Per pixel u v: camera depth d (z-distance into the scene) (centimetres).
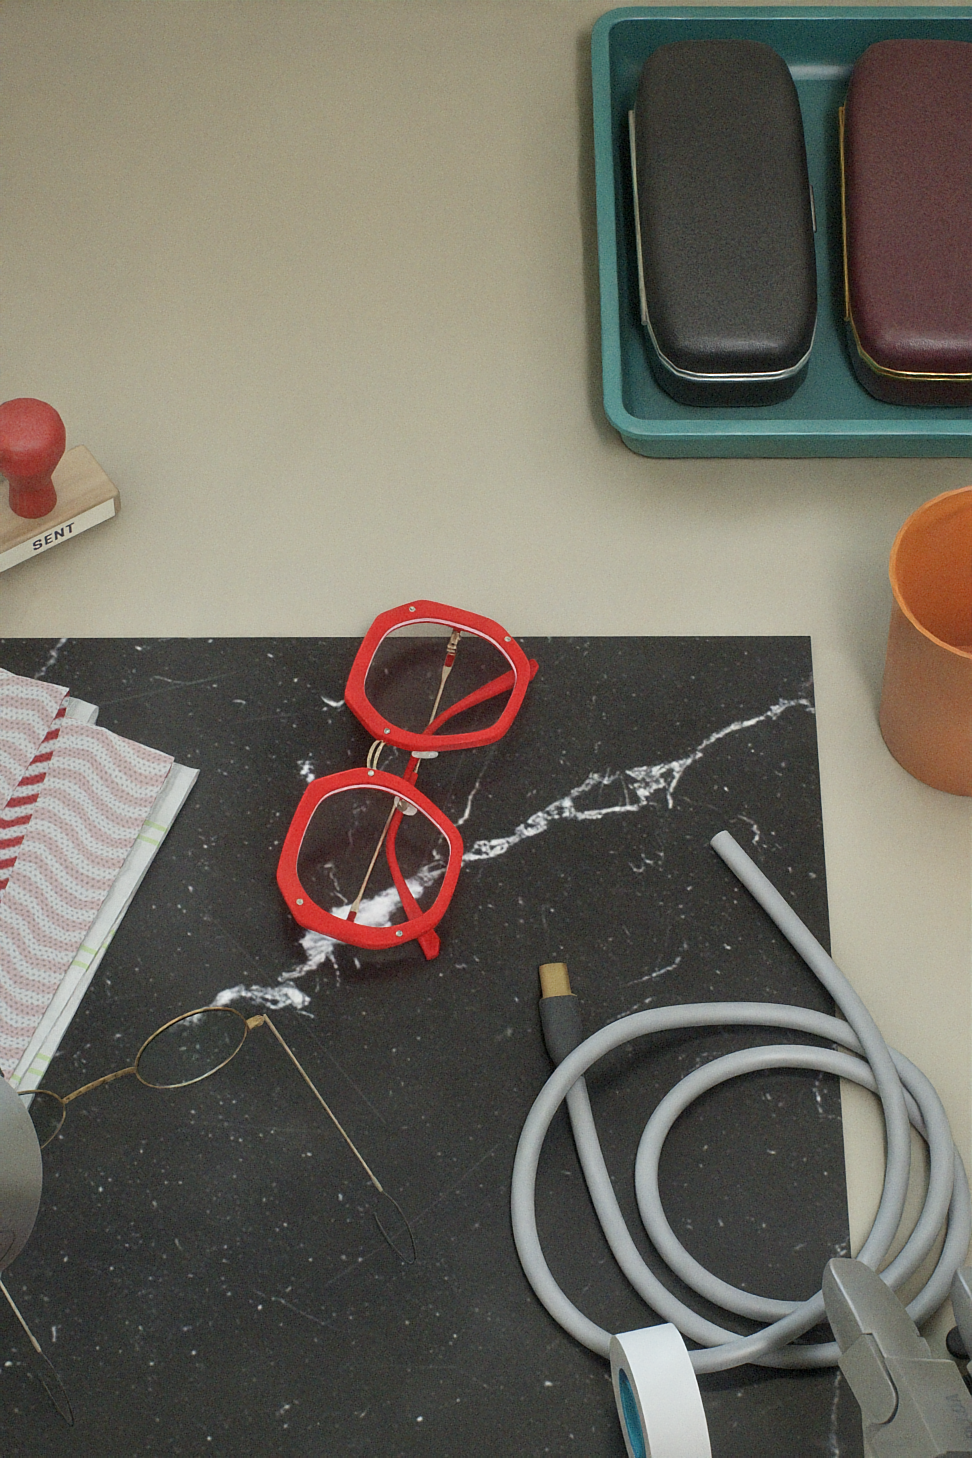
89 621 159.7
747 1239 145.8
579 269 169.3
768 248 164.1
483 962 151.7
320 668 158.5
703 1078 148.4
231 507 162.7
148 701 157.6
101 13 176.5
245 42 175.7
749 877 152.9
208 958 151.7
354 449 164.3
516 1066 149.4
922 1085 147.6
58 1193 146.5
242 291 168.5
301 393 165.7
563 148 172.8
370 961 151.7
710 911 153.0
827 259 169.2
